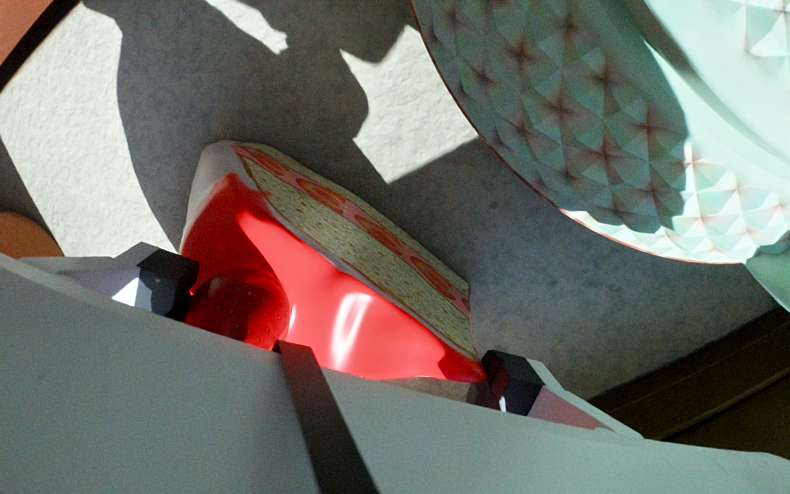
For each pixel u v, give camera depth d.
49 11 0.188
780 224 0.082
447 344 0.114
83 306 0.051
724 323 0.163
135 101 0.172
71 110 0.177
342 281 0.109
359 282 0.111
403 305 0.115
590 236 0.162
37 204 0.193
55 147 0.183
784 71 0.053
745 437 0.123
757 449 0.116
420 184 0.166
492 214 0.165
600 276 0.165
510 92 0.094
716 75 0.057
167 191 0.180
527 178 0.116
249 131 0.169
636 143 0.080
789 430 0.113
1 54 0.186
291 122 0.166
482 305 0.175
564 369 0.178
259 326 0.093
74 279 0.071
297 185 0.139
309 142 0.167
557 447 0.059
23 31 0.185
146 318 0.056
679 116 0.070
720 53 0.055
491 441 0.056
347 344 0.116
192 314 0.092
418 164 0.164
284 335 0.101
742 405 0.136
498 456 0.053
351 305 0.111
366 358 0.117
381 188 0.168
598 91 0.078
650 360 0.172
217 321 0.089
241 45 0.160
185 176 0.177
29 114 0.181
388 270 0.126
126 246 0.191
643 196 0.090
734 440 0.126
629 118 0.077
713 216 0.086
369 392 0.058
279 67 0.161
